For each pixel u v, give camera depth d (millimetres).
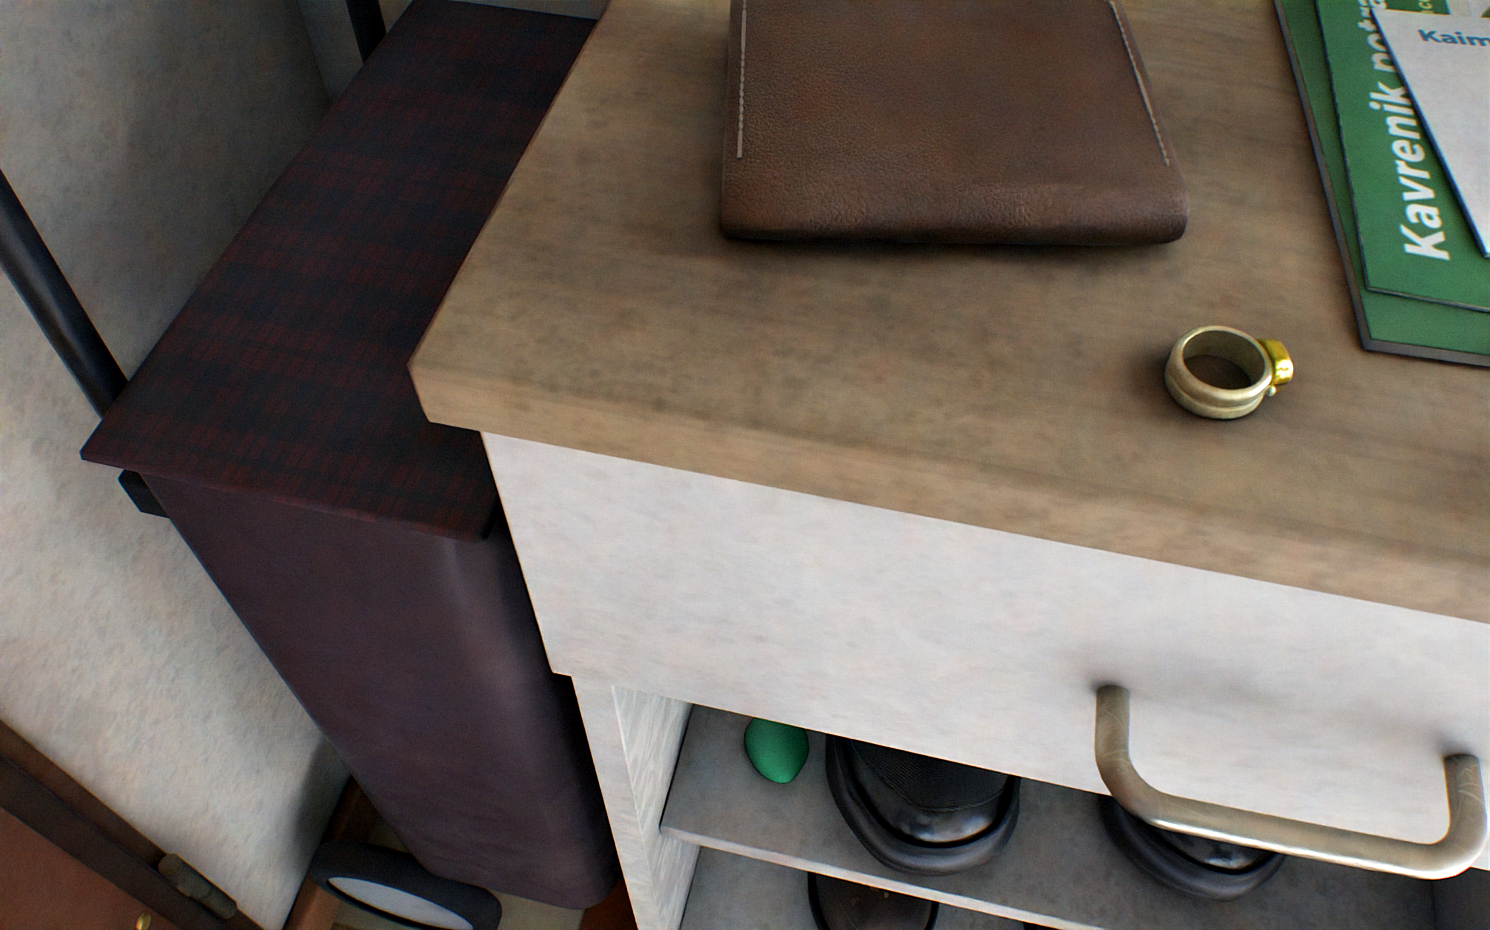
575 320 257
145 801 634
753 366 248
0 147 447
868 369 248
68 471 526
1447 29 320
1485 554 219
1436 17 324
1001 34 295
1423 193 277
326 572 425
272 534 410
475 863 725
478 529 371
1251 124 302
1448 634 250
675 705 587
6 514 490
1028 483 231
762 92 280
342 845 791
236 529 414
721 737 638
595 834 676
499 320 256
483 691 486
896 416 240
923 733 353
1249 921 577
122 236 533
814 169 261
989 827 570
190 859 691
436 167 483
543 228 275
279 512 395
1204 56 321
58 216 488
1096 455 233
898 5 303
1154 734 318
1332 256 271
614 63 317
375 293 437
